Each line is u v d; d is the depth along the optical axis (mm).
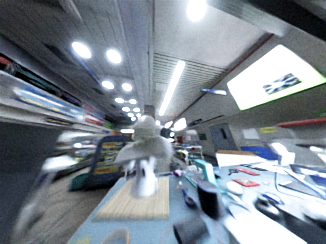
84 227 266
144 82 3277
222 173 671
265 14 1240
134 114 15148
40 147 262
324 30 562
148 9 1461
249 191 433
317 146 203
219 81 3015
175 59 2371
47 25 3465
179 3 1385
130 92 8319
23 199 233
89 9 3069
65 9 470
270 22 1326
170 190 455
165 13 1490
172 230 252
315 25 536
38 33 3713
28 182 239
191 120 5192
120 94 8638
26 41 3996
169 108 5983
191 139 5080
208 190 319
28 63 4344
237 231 161
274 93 1679
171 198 392
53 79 5467
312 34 583
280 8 464
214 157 3205
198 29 1714
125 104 10666
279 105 1641
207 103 3770
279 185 483
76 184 1322
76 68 5505
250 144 2084
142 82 3299
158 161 3031
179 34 1789
